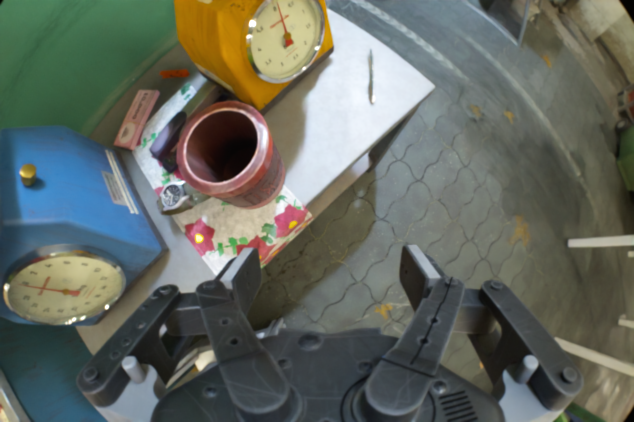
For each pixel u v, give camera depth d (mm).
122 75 388
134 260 309
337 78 402
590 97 958
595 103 952
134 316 68
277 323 804
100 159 309
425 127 955
